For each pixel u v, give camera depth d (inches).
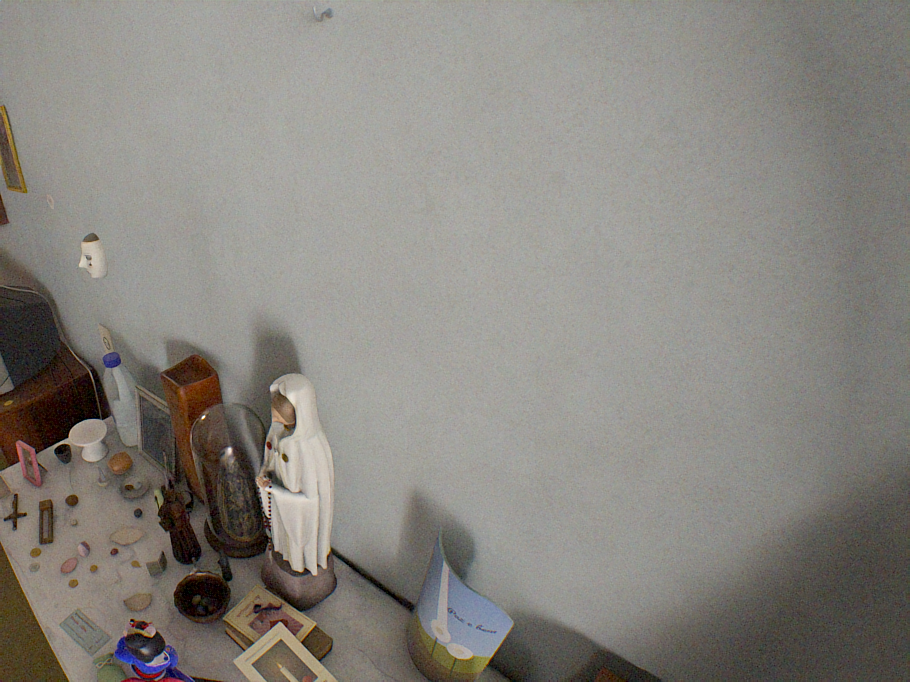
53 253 64.36
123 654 20.25
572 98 11.26
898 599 5.17
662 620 12.20
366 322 22.76
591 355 13.48
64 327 75.00
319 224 23.01
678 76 8.38
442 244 17.58
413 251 18.92
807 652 7.27
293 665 23.33
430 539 23.68
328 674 22.75
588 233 12.39
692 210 9.29
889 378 5.45
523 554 18.22
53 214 57.97
